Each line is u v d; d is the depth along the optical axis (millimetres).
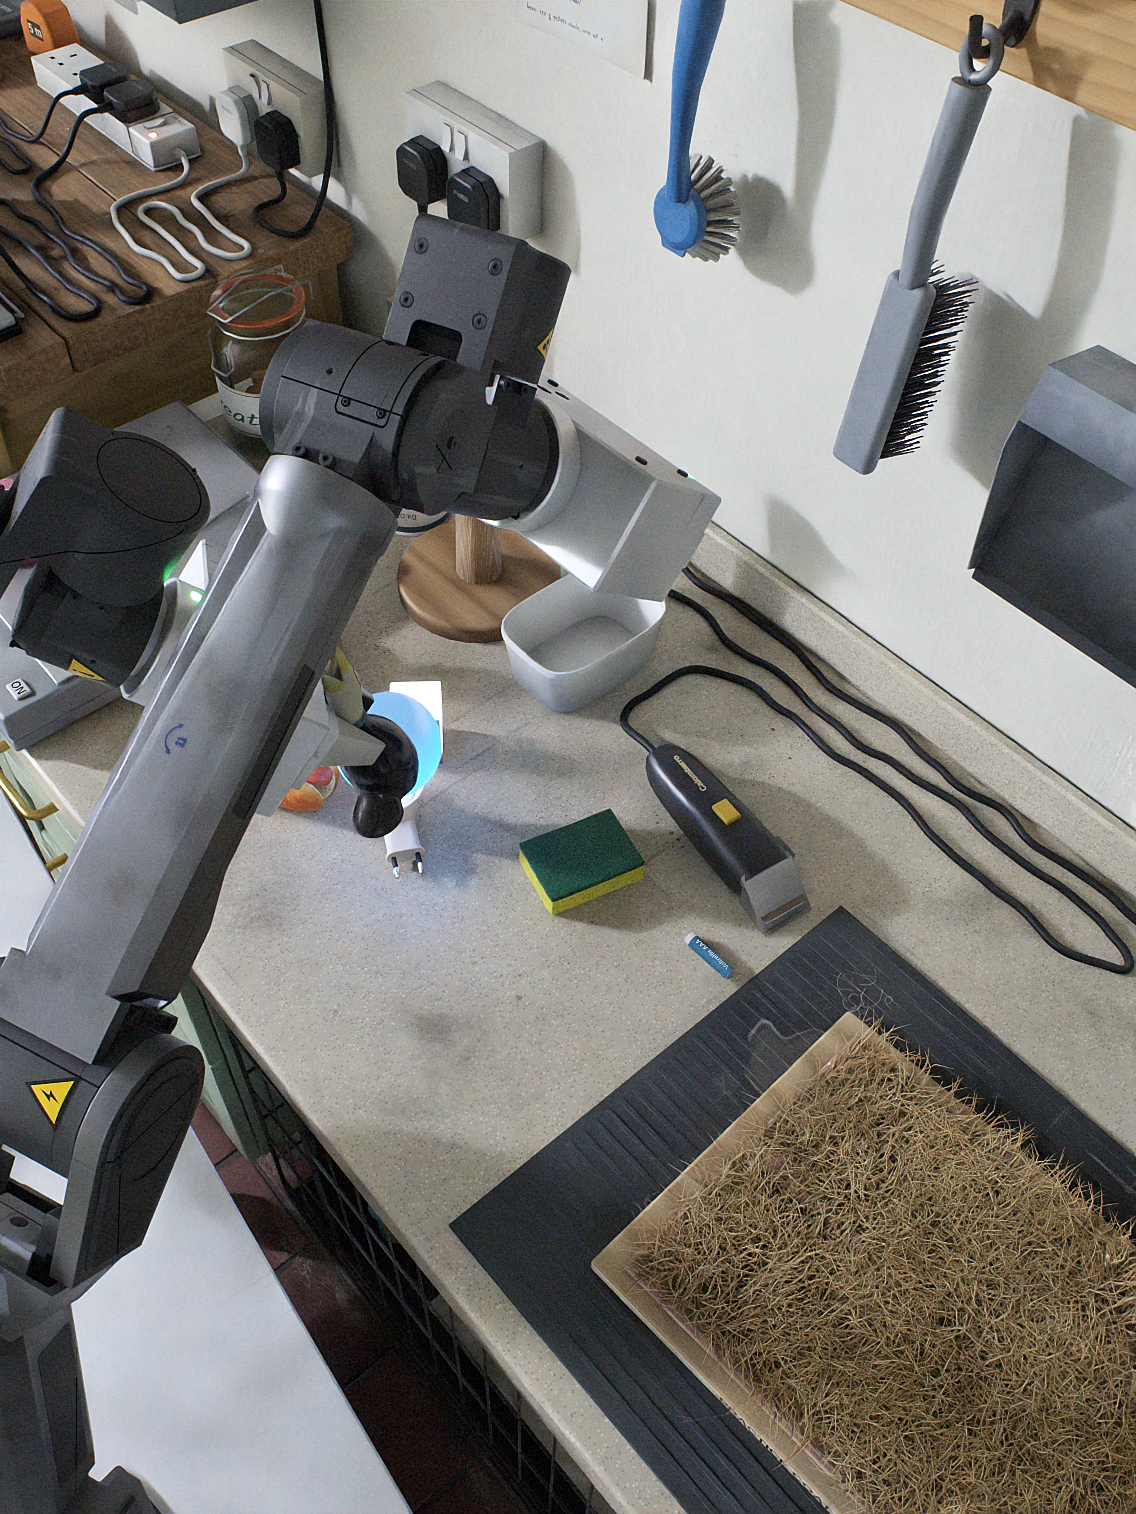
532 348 576
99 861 478
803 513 1142
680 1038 960
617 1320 837
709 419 1174
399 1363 1556
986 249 871
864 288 967
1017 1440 764
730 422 1154
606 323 1217
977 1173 866
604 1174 896
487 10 1124
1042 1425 774
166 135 1472
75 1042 462
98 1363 786
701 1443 792
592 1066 949
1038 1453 764
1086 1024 976
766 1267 830
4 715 1083
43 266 1363
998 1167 882
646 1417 801
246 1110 1508
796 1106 907
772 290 1037
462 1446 1501
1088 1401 791
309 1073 941
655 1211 868
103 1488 588
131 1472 750
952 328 925
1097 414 778
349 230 1427
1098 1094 942
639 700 1159
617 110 1067
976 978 999
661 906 1034
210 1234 836
